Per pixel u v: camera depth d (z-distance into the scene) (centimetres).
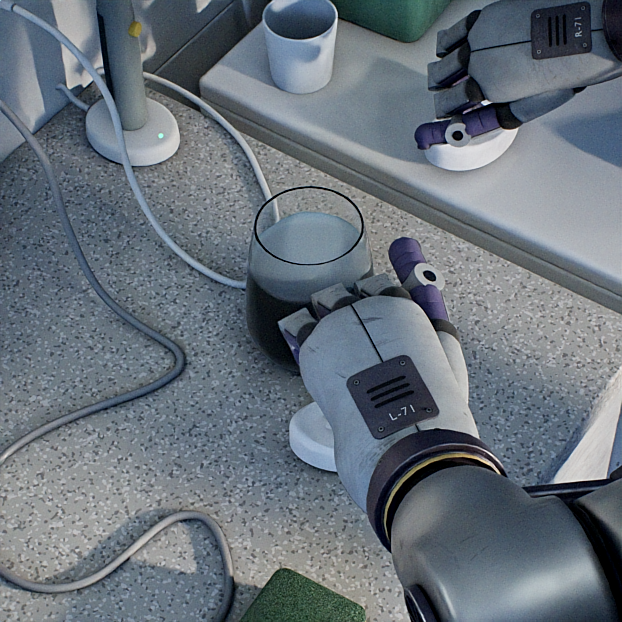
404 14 138.2
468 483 71.8
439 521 70.3
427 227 126.3
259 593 103.0
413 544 70.3
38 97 132.6
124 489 112.0
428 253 124.6
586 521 68.5
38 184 130.2
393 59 139.7
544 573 66.4
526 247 127.8
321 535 109.3
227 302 122.1
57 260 125.2
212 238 126.2
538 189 129.8
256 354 119.0
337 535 109.2
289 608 102.2
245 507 110.8
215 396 116.7
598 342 118.8
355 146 133.4
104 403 115.9
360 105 136.3
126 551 108.2
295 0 136.4
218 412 115.8
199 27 147.8
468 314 120.8
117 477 112.6
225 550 108.0
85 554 108.9
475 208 128.9
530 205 128.8
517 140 133.3
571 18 112.0
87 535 109.8
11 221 127.8
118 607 106.3
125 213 128.0
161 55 144.7
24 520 110.6
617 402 125.4
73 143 133.0
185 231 126.7
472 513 69.7
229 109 139.0
